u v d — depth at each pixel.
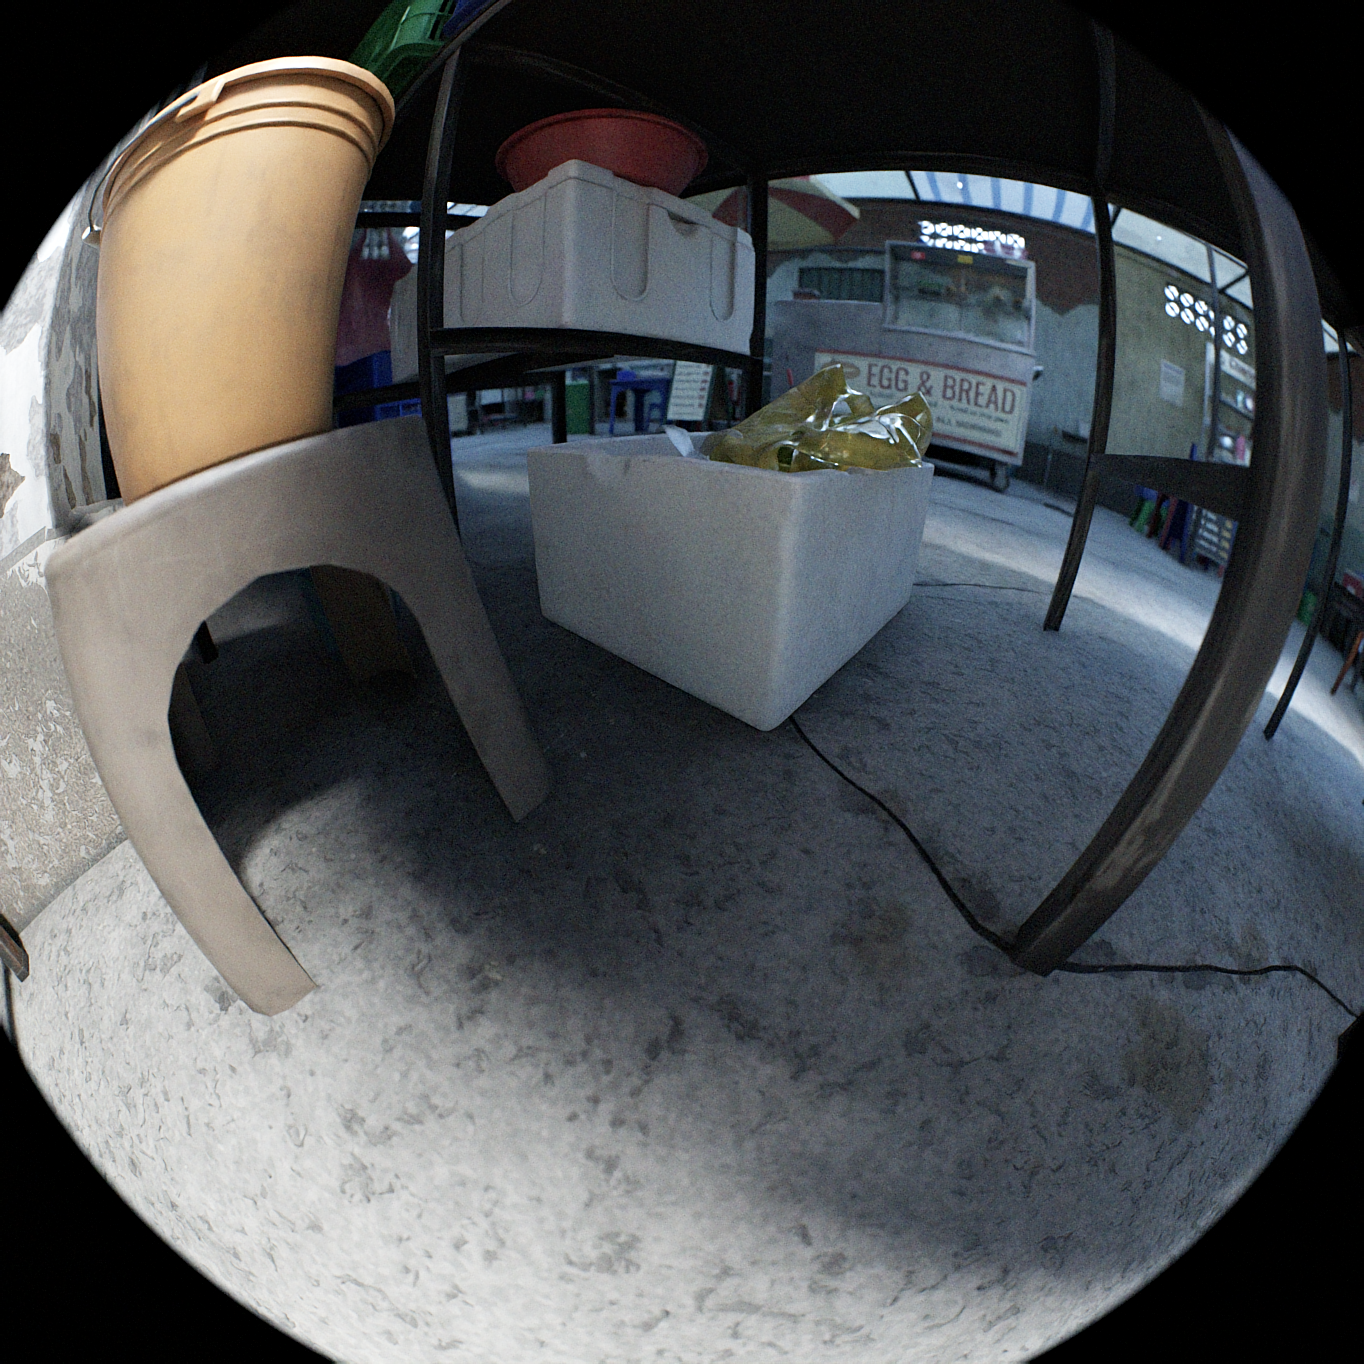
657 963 0.227
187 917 0.119
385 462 0.188
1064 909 0.173
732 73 0.258
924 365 2.077
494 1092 0.155
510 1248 0.083
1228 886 0.184
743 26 0.157
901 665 0.503
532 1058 0.174
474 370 0.740
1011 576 0.831
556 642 0.530
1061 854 0.267
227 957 0.133
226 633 0.555
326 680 0.450
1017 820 0.302
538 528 0.514
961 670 0.497
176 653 0.117
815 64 0.214
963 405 2.059
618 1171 0.128
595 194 0.366
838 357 2.337
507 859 0.282
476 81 0.218
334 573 0.373
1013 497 2.125
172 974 0.136
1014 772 0.349
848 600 0.435
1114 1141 0.078
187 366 0.098
